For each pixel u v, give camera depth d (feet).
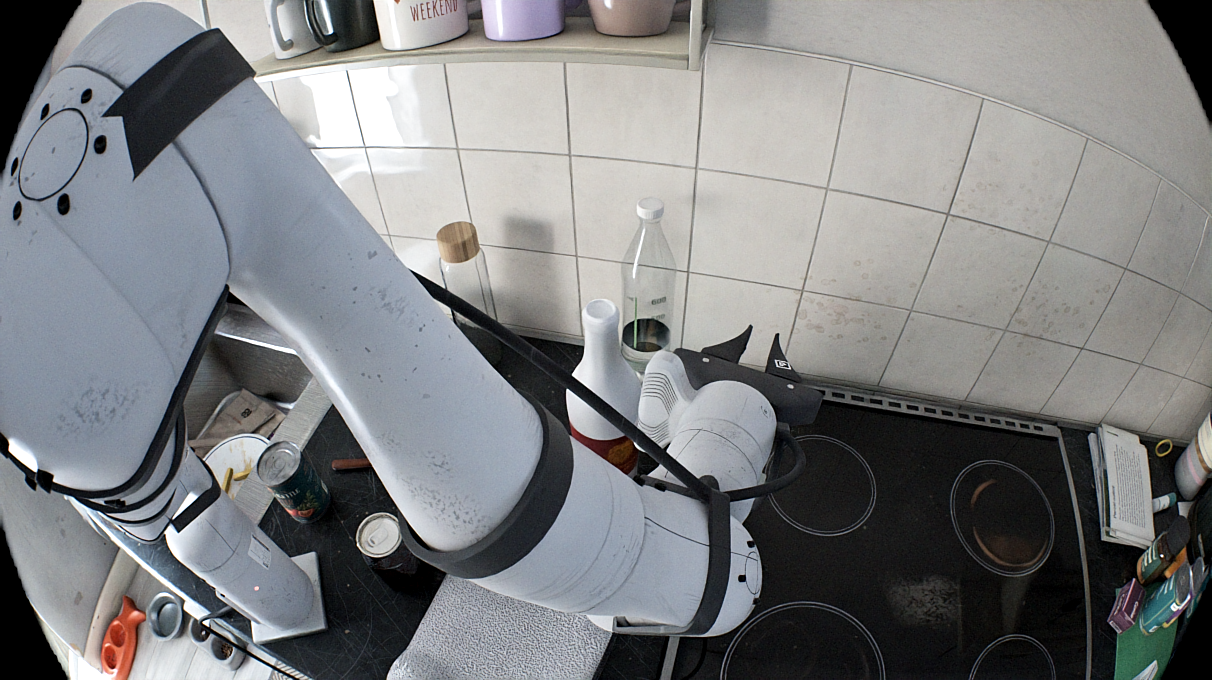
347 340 0.478
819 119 1.806
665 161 2.091
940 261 2.051
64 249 0.186
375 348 0.485
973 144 1.671
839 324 2.424
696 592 0.809
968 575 1.874
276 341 2.955
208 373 3.171
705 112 1.907
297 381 3.080
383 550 1.767
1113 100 1.299
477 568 0.567
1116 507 1.915
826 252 2.186
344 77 2.095
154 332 0.271
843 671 1.672
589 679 1.687
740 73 1.768
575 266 2.575
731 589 0.859
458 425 0.529
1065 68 1.330
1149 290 1.717
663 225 2.303
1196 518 1.638
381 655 1.775
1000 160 1.670
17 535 2.374
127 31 0.217
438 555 0.572
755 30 1.663
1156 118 1.213
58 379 0.186
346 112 2.228
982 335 2.231
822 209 2.059
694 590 0.807
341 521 2.174
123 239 0.231
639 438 0.931
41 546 2.893
